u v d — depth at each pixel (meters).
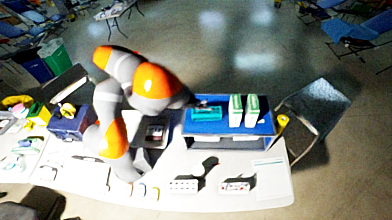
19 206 1.069
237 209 0.871
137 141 1.189
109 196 0.933
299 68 2.750
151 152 1.136
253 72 2.706
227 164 1.057
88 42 3.959
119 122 0.761
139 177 1.005
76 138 1.114
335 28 2.681
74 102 1.995
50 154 1.119
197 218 1.444
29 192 1.554
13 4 4.206
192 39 3.465
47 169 1.009
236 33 3.574
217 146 1.136
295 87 2.460
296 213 1.362
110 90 0.742
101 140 0.709
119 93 0.775
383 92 2.302
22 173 1.006
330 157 1.703
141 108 0.511
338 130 1.922
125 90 0.583
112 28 4.347
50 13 8.144
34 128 1.299
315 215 1.311
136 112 1.312
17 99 2.036
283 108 2.222
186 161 1.086
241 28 3.739
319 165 1.664
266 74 2.666
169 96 0.515
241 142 1.143
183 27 3.885
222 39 3.412
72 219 1.305
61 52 2.832
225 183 0.924
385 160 1.574
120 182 0.999
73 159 1.075
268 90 2.443
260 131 0.950
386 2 4.374
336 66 2.798
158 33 3.768
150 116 1.324
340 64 2.844
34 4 7.643
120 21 4.654
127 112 1.316
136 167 0.973
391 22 2.413
